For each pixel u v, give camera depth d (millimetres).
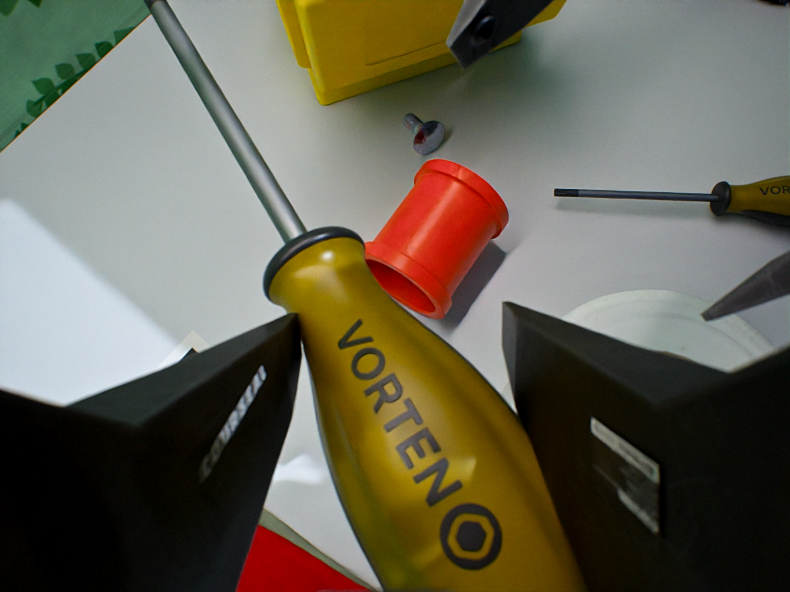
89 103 506
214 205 459
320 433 103
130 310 434
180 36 154
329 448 100
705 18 480
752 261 405
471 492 85
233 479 80
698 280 404
